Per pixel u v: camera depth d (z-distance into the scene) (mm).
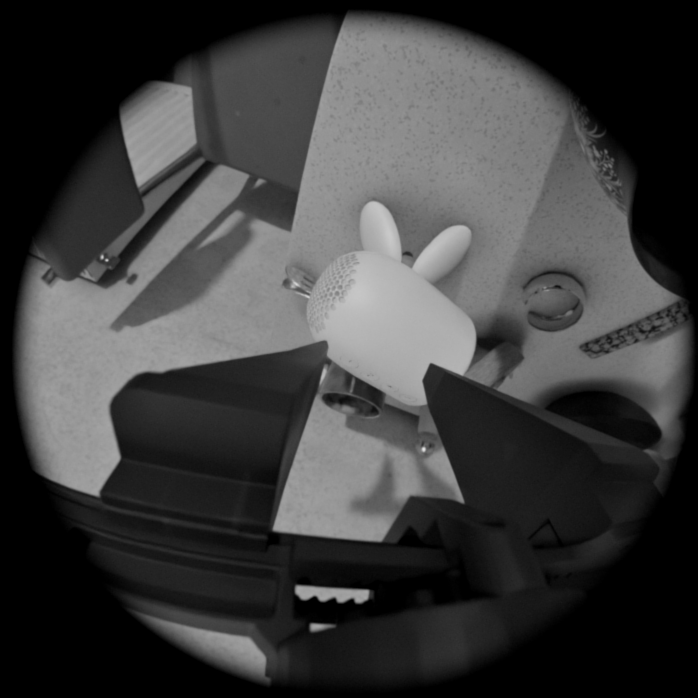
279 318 416
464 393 104
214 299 585
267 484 53
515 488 77
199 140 480
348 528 501
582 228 195
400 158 192
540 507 69
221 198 688
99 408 445
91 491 397
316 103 393
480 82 141
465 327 187
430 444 501
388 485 553
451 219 222
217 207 674
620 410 309
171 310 548
